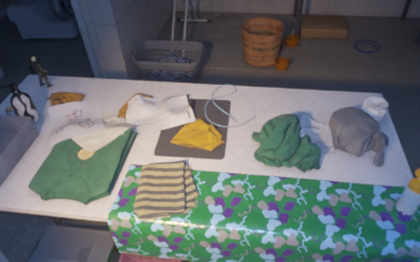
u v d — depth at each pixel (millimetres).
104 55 2781
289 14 4019
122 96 1565
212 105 1489
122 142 1282
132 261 1769
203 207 1099
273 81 3009
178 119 1404
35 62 1552
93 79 1677
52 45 3628
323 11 3950
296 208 1088
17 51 3553
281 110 1456
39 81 1633
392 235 1001
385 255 993
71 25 3614
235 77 3074
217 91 1572
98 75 2910
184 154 1275
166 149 1298
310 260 1054
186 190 1143
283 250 1040
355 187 1142
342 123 1239
